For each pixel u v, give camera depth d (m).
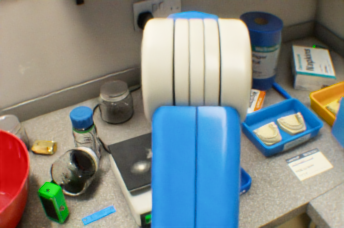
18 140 0.862
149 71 0.332
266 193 0.915
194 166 0.340
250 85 0.333
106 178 0.973
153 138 0.349
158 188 0.344
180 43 0.332
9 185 0.938
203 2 1.167
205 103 0.341
